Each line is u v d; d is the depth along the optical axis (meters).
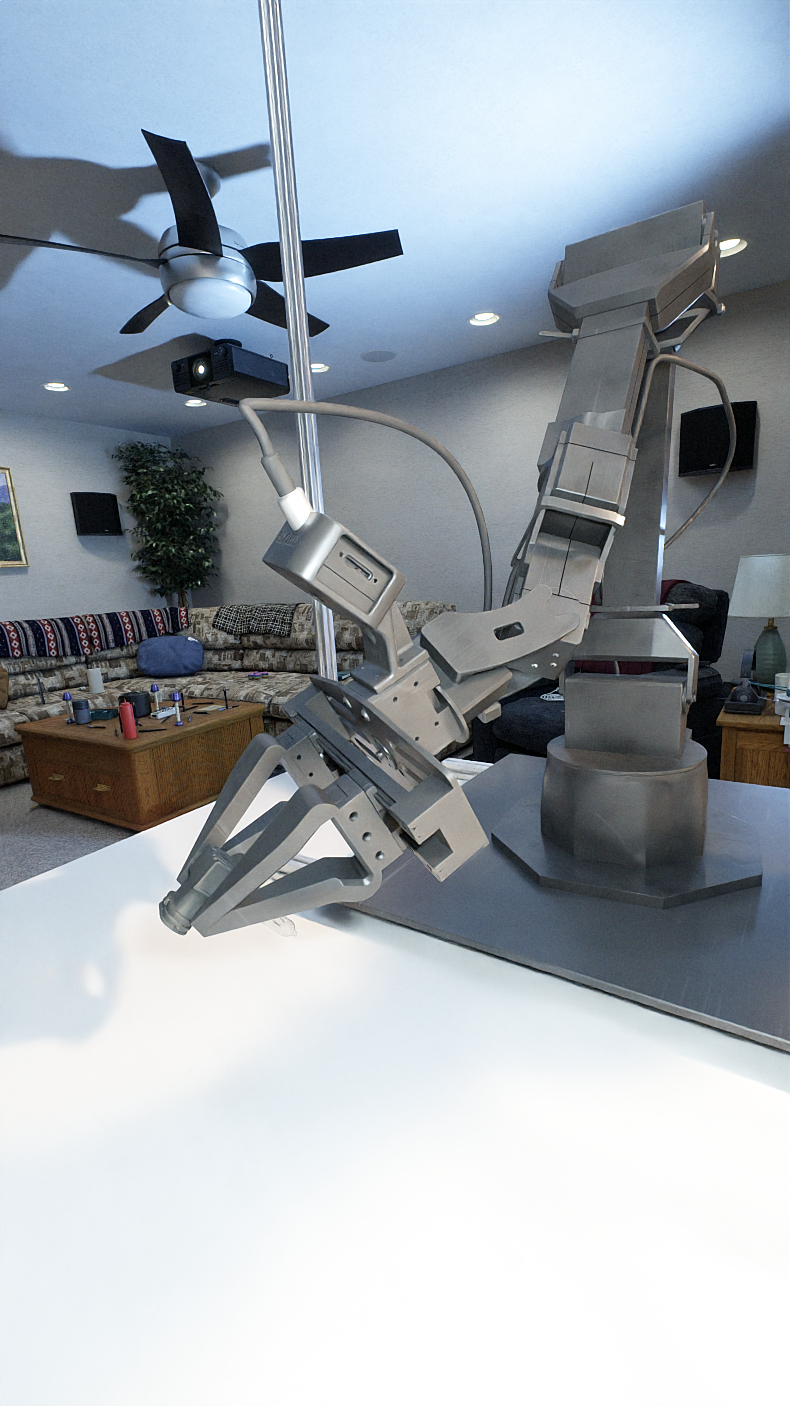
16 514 4.559
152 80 1.630
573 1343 0.212
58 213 2.180
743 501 3.383
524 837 0.521
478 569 4.302
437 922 0.420
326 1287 0.233
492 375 3.958
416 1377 0.206
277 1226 0.256
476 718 3.294
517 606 0.296
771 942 0.378
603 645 0.490
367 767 0.261
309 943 0.450
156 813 2.960
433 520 4.404
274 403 0.228
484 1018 0.366
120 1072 0.342
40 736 3.216
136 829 2.905
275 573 5.312
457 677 0.288
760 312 3.166
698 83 1.754
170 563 5.390
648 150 2.029
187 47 1.536
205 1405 0.202
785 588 2.262
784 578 2.260
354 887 0.260
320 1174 0.277
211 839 0.289
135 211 2.194
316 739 0.305
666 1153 0.277
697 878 0.440
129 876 0.571
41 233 2.296
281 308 2.409
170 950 0.452
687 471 3.393
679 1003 0.332
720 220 2.486
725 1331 0.213
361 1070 0.333
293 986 0.404
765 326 3.167
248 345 3.513
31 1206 0.271
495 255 2.656
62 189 2.051
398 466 4.458
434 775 0.238
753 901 0.423
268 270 2.071
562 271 0.438
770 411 3.233
